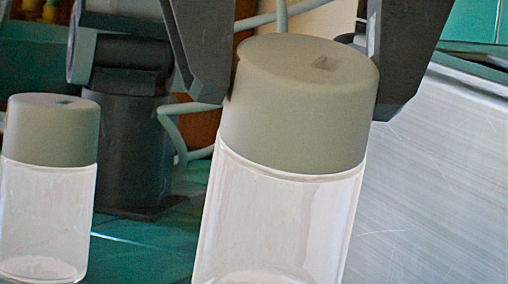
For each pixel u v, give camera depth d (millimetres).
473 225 611
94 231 1024
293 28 1581
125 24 1050
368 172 713
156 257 973
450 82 645
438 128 648
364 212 713
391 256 681
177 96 1660
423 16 572
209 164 1321
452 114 637
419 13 572
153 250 991
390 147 692
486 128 608
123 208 1084
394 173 686
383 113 569
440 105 648
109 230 1032
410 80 562
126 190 1083
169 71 1108
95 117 877
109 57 1076
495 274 590
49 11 2231
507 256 582
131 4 1047
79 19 1046
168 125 1095
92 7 1050
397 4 572
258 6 1688
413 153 669
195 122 1671
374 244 699
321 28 1508
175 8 557
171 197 1144
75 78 1082
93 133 877
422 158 660
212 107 1048
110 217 1072
